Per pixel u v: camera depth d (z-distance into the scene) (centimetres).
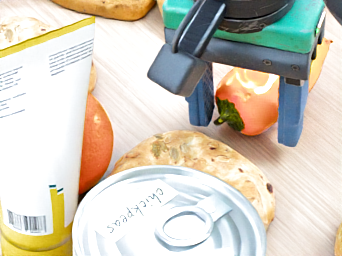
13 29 60.7
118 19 66.3
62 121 44.6
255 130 56.2
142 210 38.8
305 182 55.3
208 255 37.2
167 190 39.7
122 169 51.7
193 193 39.6
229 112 56.1
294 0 47.9
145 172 40.2
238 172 52.3
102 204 39.1
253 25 47.2
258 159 56.6
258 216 38.2
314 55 50.1
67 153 45.4
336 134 58.3
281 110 53.3
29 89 42.9
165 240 37.4
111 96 60.6
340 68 63.0
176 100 60.4
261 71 50.3
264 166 56.2
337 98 60.8
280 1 46.1
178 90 44.5
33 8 67.3
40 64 42.6
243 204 39.0
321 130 58.6
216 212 38.7
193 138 53.5
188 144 53.3
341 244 49.1
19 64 41.9
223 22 47.4
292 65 49.0
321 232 52.5
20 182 45.0
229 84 55.7
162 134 53.7
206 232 37.8
